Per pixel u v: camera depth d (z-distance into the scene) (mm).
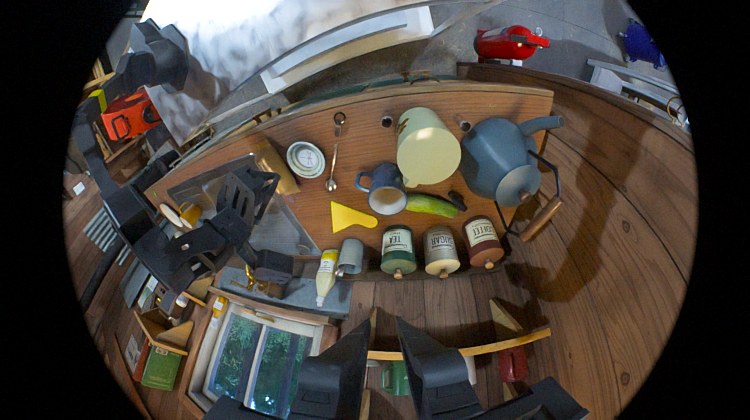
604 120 154
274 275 186
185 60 212
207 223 149
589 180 220
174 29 142
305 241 649
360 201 485
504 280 543
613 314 126
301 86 999
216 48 223
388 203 404
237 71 274
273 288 600
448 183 423
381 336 499
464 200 458
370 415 307
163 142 1199
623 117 112
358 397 65
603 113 152
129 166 1021
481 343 413
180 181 467
